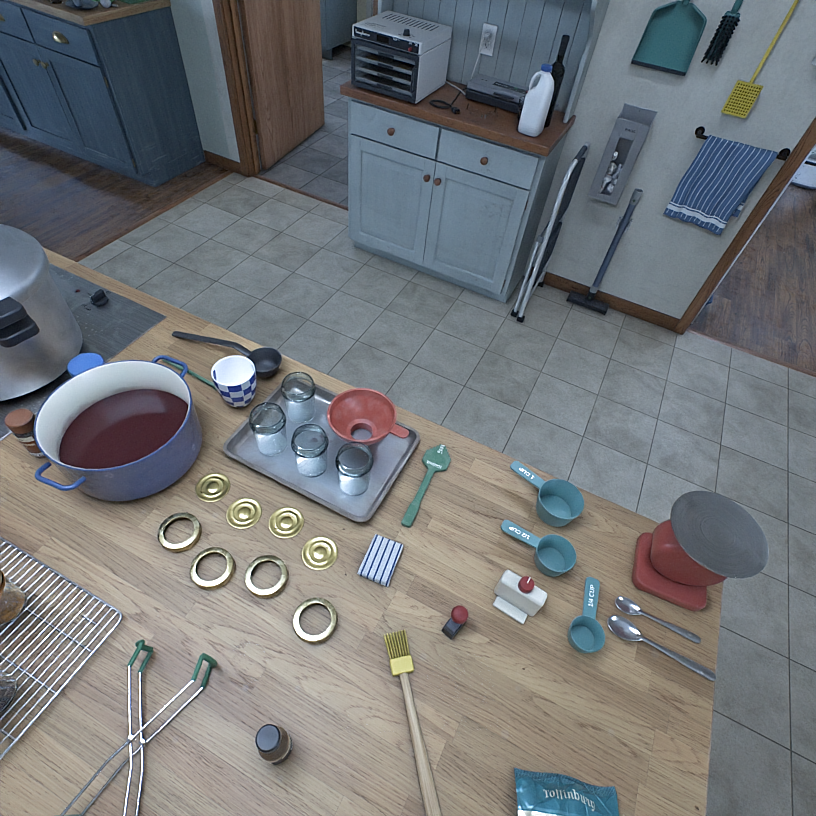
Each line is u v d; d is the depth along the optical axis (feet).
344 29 17.070
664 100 7.269
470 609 2.873
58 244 9.389
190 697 2.464
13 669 2.469
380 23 7.266
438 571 2.997
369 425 3.529
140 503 3.079
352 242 10.365
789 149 7.026
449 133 7.565
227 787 2.262
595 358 8.846
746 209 7.727
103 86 9.293
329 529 3.097
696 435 7.938
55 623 2.613
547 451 7.449
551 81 6.692
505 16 7.398
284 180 11.701
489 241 8.498
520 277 10.001
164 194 10.829
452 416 7.693
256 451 3.395
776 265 11.428
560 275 9.848
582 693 2.652
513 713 2.561
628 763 2.475
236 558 2.924
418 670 2.644
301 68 11.865
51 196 10.351
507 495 3.376
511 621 2.853
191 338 3.909
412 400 7.817
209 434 3.448
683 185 7.662
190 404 3.075
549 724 2.546
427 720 2.503
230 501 3.148
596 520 3.321
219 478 3.234
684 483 7.325
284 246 10.049
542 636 2.817
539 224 9.338
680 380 8.706
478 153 7.575
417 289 9.583
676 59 6.804
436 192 8.315
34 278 3.116
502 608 2.874
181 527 3.009
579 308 9.708
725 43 6.456
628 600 2.975
